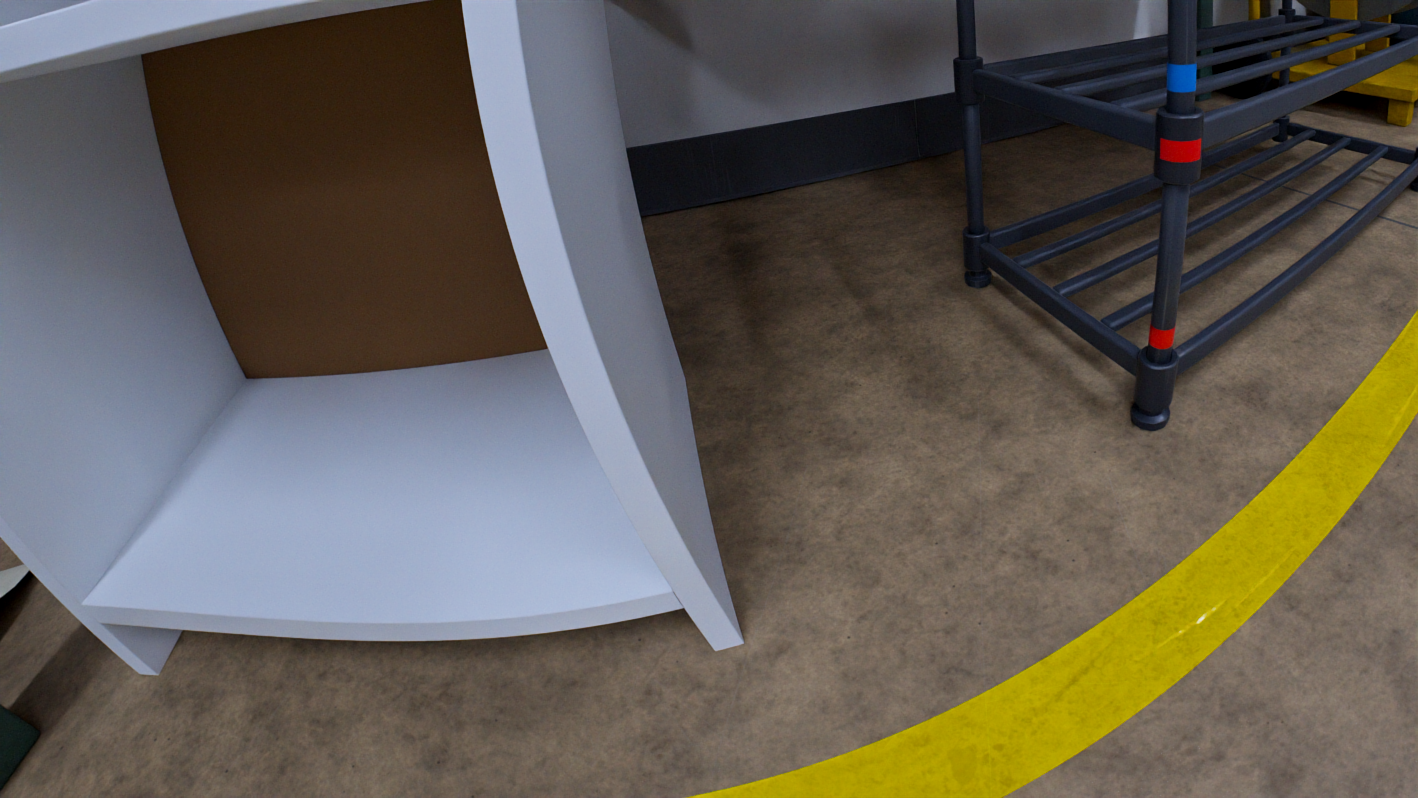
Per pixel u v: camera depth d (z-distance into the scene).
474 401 0.255
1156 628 0.181
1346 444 0.267
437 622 0.108
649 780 0.097
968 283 0.526
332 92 0.239
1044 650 0.180
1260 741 0.108
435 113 0.277
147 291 0.118
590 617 0.144
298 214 0.226
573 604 0.144
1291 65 0.450
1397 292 0.409
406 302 0.269
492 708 0.104
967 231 0.525
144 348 0.101
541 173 0.136
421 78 0.271
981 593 0.216
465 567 0.142
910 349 0.435
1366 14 0.978
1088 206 0.589
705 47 0.726
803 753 0.126
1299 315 0.413
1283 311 0.423
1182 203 0.295
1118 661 0.167
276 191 0.216
